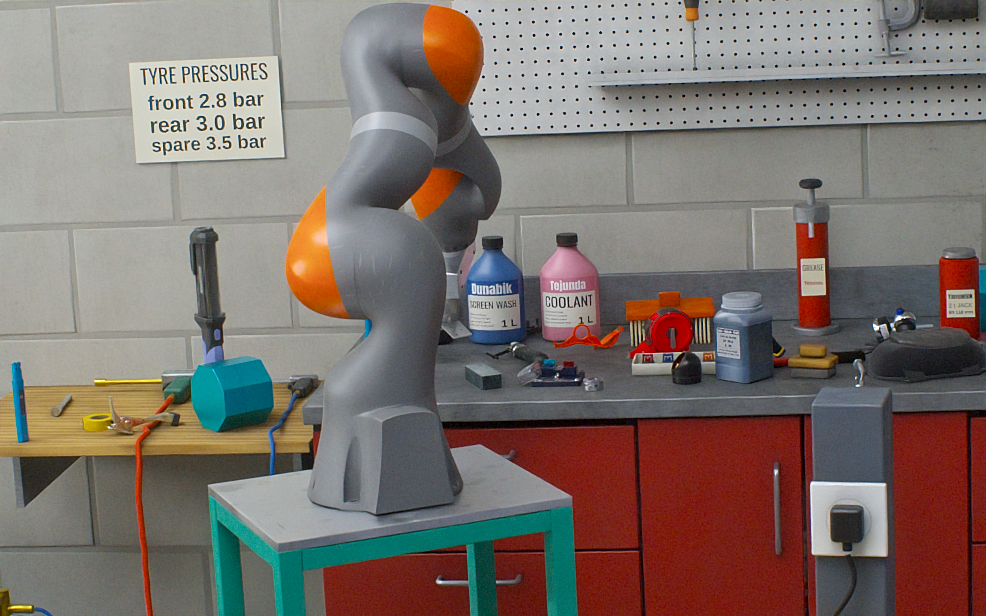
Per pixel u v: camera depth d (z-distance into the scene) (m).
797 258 4.778
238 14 4.958
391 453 3.817
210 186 5.034
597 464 4.399
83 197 5.074
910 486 4.334
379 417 3.825
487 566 4.228
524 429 4.404
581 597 4.451
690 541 4.405
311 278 3.847
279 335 5.078
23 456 4.664
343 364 3.895
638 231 4.941
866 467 2.782
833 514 2.768
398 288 3.821
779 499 4.331
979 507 4.326
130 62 5.006
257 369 4.713
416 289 3.829
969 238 4.859
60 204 5.083
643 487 4.397
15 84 5.046
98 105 5.031
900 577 4.369
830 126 4.851
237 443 4.605
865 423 2.772
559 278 4.804
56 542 5.230
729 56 4.825
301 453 4.678
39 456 4.660
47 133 5.058
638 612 4.443
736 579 4.408
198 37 4.978
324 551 3.748
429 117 3.997
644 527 4.411
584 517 4.421
